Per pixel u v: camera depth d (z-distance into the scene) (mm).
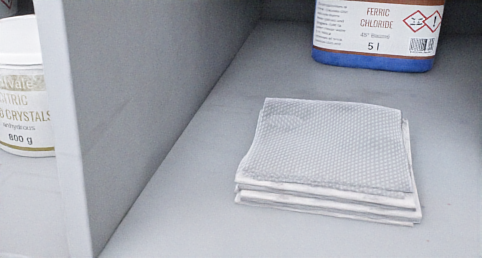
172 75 512
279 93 670
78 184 356
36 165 503
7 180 479
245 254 397
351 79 719
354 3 713
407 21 709
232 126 585
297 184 446
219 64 697
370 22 719
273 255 397
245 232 420
